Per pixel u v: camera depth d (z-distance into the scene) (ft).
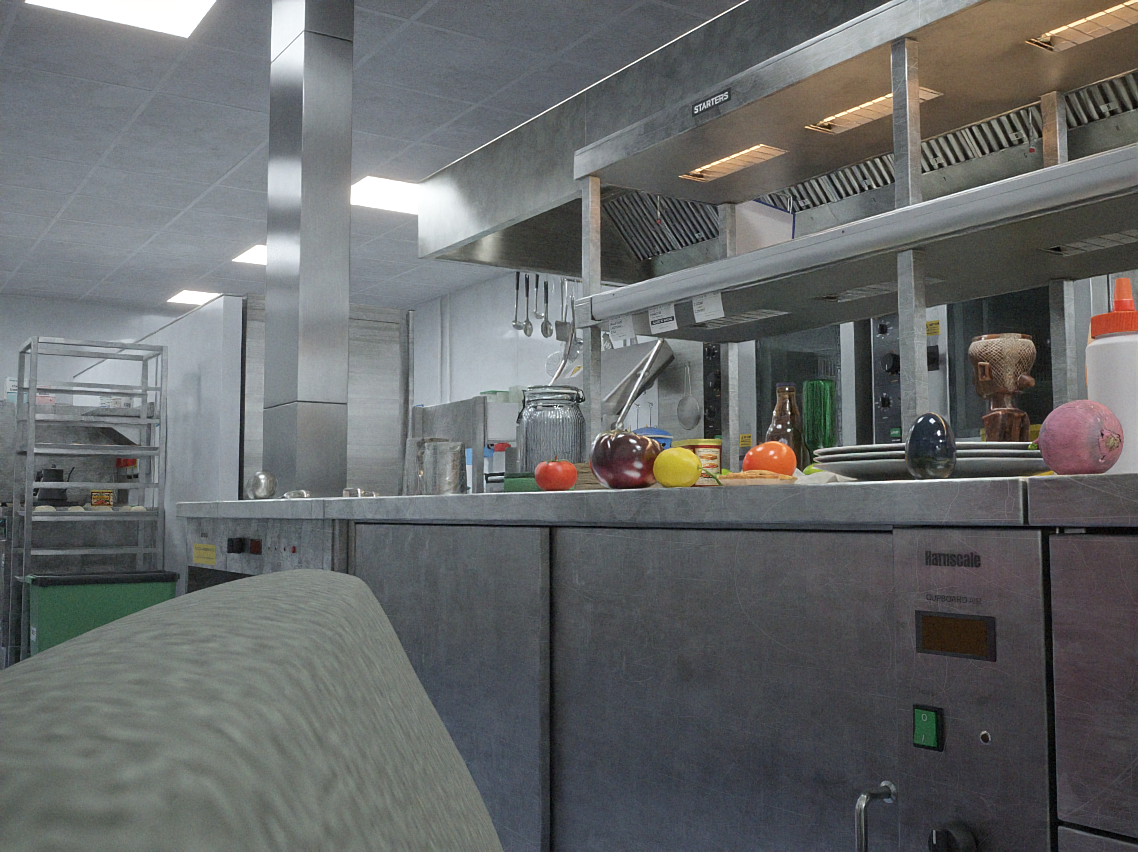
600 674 4.944
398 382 16.644
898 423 12.909
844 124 7.004
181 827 0.394
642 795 4.658
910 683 3.356
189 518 10.008
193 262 25.777
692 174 8.122
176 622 0.749
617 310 7.480
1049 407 13.293
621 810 4.774
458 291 29.272
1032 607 3.027
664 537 4.609
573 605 5.143
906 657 3.372
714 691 4.314
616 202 21.144
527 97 15.586
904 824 3.350
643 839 4.640
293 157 11.294
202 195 20.307
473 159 17.902
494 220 17.246
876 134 7.158
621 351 9.267
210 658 0.628
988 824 3.110
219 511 8.974
